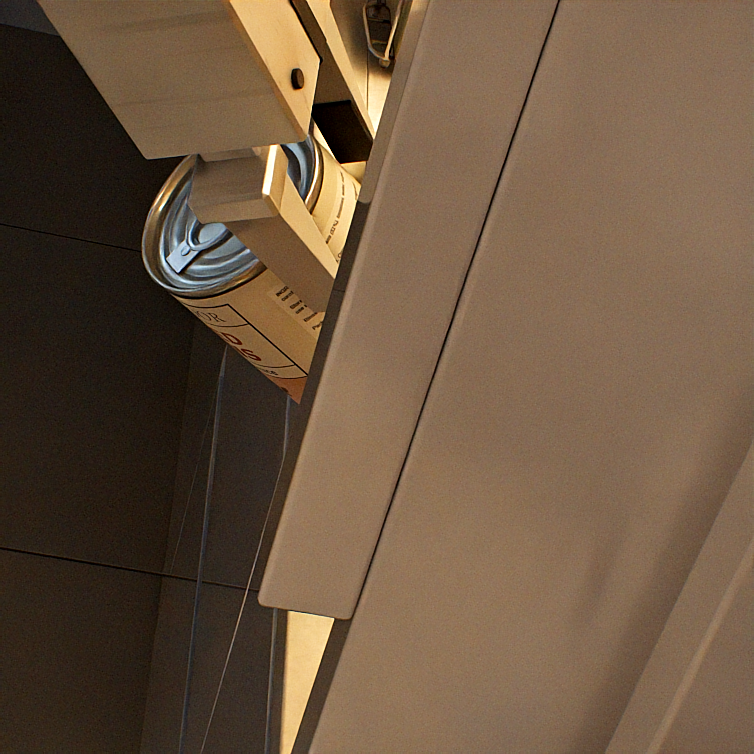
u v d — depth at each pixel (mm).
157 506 2232
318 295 646
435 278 316
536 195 306
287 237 603
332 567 358
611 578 359
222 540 1339
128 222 2653
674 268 315
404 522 350
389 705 381
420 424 337
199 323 2212
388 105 310
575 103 296
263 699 933
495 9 286
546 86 294
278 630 892
